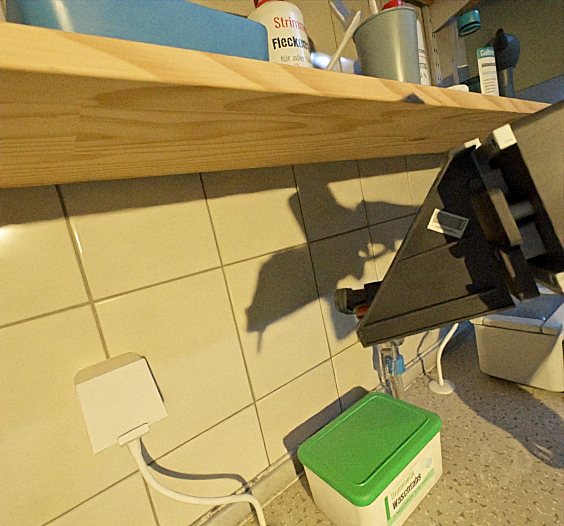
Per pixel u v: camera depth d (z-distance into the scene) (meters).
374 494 0.335
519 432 0.476
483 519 0.365
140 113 0.185
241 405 0.441
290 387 0.491
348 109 0.258
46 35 0.127
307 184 0.518
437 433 0.415
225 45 0.230
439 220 0.150
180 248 0.395
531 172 0.111
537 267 0.128
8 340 0.300
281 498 0.446
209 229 0.418
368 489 0.338
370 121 0.312
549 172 0.109
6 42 0.120
